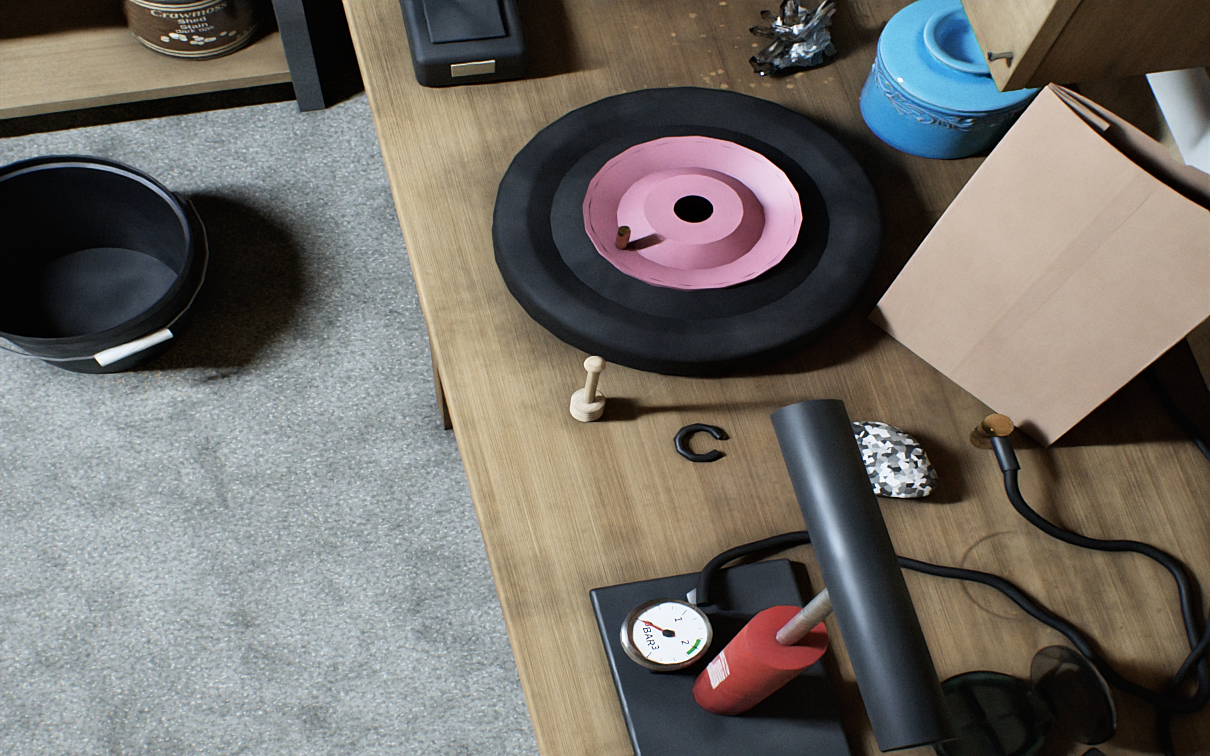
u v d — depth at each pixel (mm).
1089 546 1155
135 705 1971
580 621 1129
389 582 2037
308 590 2029
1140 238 942
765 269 1167
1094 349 1050
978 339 1134
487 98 1267
